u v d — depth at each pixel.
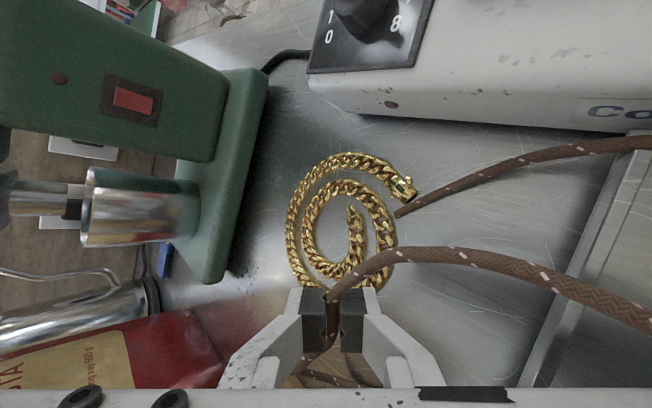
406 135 0.147
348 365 0.161
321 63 0.125
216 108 0.231
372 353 0.080
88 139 0.175
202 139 0.229
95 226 0.194
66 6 0.149
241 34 0.294
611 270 0.075
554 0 0.069
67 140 0.390
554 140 0.104
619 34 0.060
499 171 0.105
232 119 0.229
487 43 0.079
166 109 0.201
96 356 0.224
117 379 0.214
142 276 0.455
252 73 0.218
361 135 0.169
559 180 0.102
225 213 0.237
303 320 0.082
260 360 0.063
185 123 0.215
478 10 0.082
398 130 0.151
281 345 0.073
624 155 0.075
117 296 0.379
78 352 0.223
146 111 0.187
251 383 0.057
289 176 0.215
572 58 0.066
